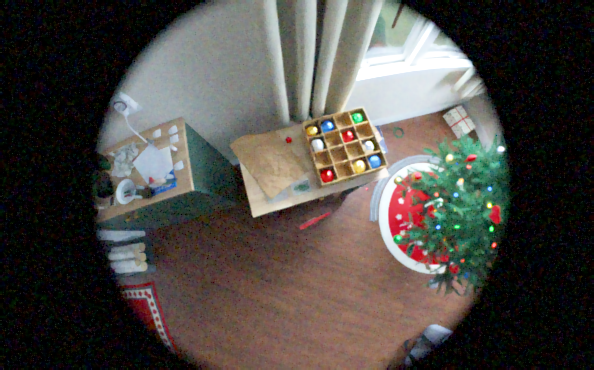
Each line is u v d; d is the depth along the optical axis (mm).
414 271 1479
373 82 1059
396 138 1712
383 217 1563
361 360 1334
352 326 1396
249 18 535
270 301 1437
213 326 1389
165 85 670
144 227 1329
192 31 508
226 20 516
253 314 1415
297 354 1351
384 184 1618
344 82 791
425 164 1657
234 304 1429
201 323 1392
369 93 1187
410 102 1465
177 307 1413
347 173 896
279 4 474
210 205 1293
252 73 773
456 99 1623
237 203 1470
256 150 921
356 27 537
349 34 595
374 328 1390
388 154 1680
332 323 1402
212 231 1544
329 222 1561
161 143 846
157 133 851
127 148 839
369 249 1518
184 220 1498
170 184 799
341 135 887
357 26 530
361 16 487
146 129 864
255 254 1509
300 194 879
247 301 1435
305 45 548
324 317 1412
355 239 1534
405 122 1747
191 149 920
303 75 681
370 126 870
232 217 1567
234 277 1472
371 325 1396
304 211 1578
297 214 1573
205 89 771
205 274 1474
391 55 943
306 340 1375
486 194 722
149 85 636
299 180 893
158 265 1481
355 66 680
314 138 883
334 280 1470
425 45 842
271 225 1555
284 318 1411
